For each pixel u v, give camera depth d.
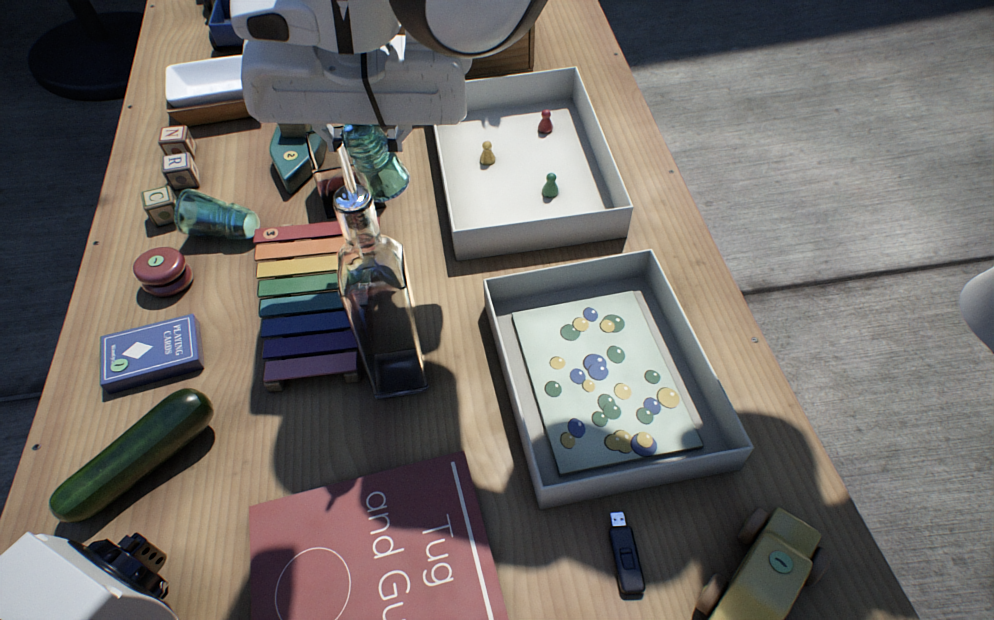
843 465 1.409
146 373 0.695
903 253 1.750
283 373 0.685
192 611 0.570
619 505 0.608
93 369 0.723
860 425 1.462
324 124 0.645
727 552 0.580
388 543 0.583
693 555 0.579
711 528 0.593
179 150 0.912
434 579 0.563
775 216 1.852
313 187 0.888
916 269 1.720
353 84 0.580
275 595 0.562
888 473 1.396
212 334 0.745
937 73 2.186
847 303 1.661
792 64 2.266
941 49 2.259
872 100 2.128
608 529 0.595
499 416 0.668
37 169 2.081
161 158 0.932
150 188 0.896
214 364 0.721
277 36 0.534
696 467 0.598
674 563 0.576
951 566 1.288
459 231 0.759
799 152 2.004
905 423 1.462
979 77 2.160
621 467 0.627
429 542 0.582
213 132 0.965
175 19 1.146
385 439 0.657
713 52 2.334
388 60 0.580
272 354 0.700
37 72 2.293
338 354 0.696
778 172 1.957
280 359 0.702
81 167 2.084
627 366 0.686
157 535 0.610
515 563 0.580
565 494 0.589
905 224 1.810
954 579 1.274
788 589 0.503
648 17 2.487
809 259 1.752
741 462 0.609
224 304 0.771
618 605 0.557
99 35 2.329
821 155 1.991
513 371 0.696
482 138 0.933
